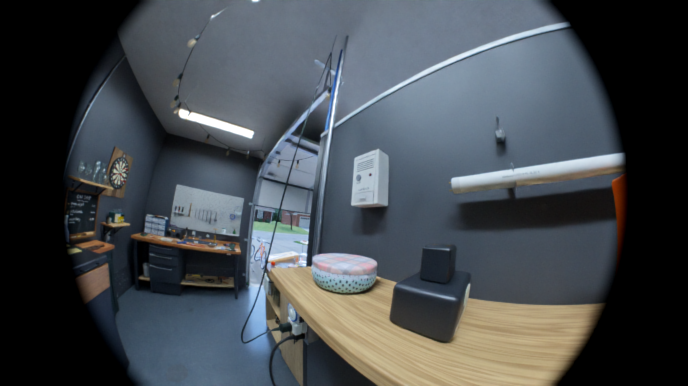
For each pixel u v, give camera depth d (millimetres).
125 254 824
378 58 913
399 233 299
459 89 231
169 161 1773
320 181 589
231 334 1142
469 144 215
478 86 198
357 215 402
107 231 508
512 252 138
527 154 136
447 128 251
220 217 2400
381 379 65
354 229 400
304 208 3597
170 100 1051
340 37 764
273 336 1282
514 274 127
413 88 325
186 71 782
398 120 351
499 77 161
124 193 853
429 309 108
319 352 396
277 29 668
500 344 60
